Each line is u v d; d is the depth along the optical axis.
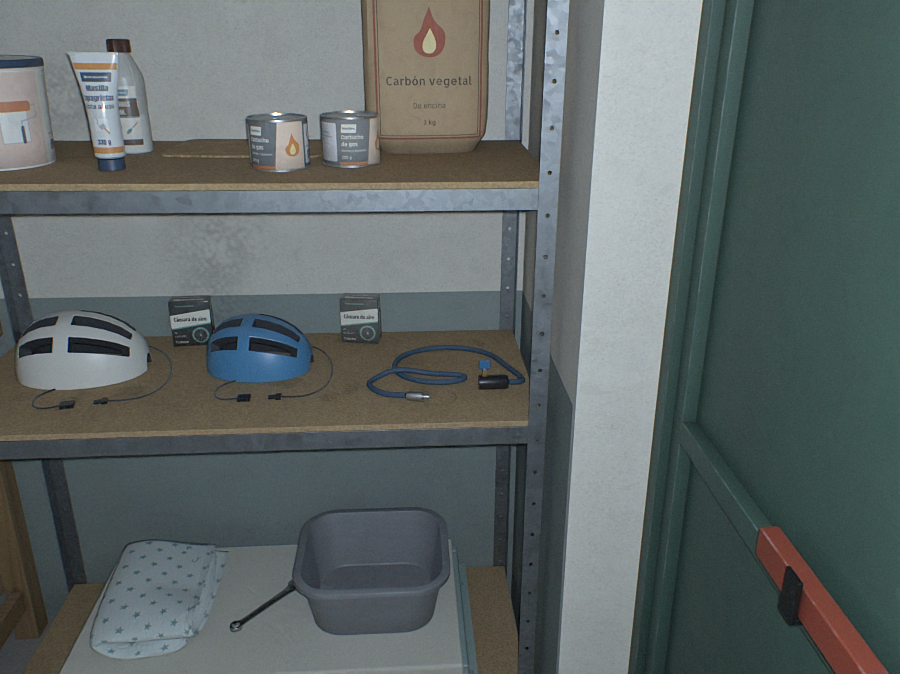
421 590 1.758
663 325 1.327
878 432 0.803
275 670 1.744
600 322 1.318
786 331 0.988
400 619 1.820
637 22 1.147
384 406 1.609
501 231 1.920
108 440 1.514
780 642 1.027
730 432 1.165
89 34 1.705
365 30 1.563
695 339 1.248
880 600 0.808
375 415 1.573
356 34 1.735
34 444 1.508
